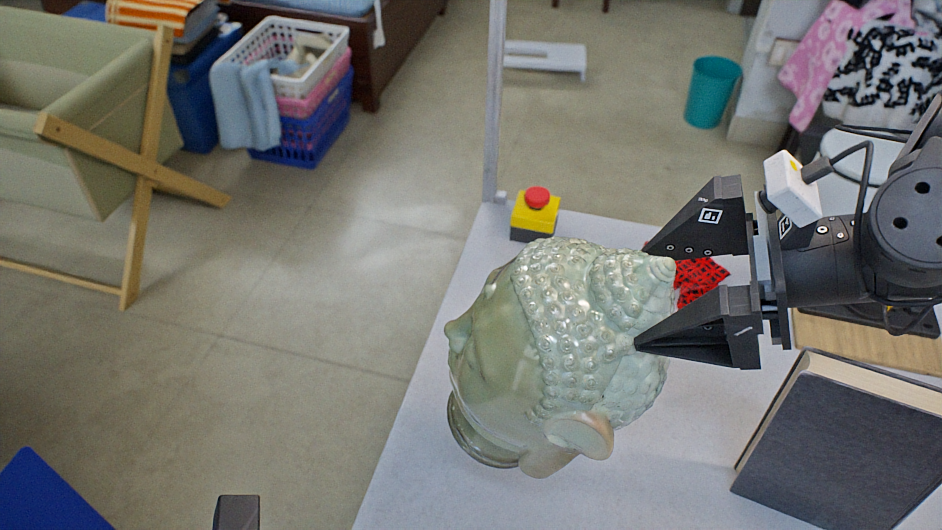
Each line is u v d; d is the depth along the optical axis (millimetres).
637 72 3084
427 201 2390
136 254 1993
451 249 2214
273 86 2324
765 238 459
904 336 943
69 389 1796
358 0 2532
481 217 1124
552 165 2558
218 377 1833
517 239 1077
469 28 3370
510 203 1152
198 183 2177
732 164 2586
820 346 927
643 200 2418
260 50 2517
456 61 3125
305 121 2312
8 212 2303
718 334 488
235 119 2325
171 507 1569
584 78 3005
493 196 1139
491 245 1076
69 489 1109
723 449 822
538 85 2983
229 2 2476
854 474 676
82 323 1959
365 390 1812
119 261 2144
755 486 755
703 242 539
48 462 1644
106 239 2216
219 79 2240
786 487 733
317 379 1835
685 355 497
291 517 1558
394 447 815
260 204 2360
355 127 2717
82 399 1775
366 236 2252
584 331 513
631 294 511
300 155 2455
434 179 2482
